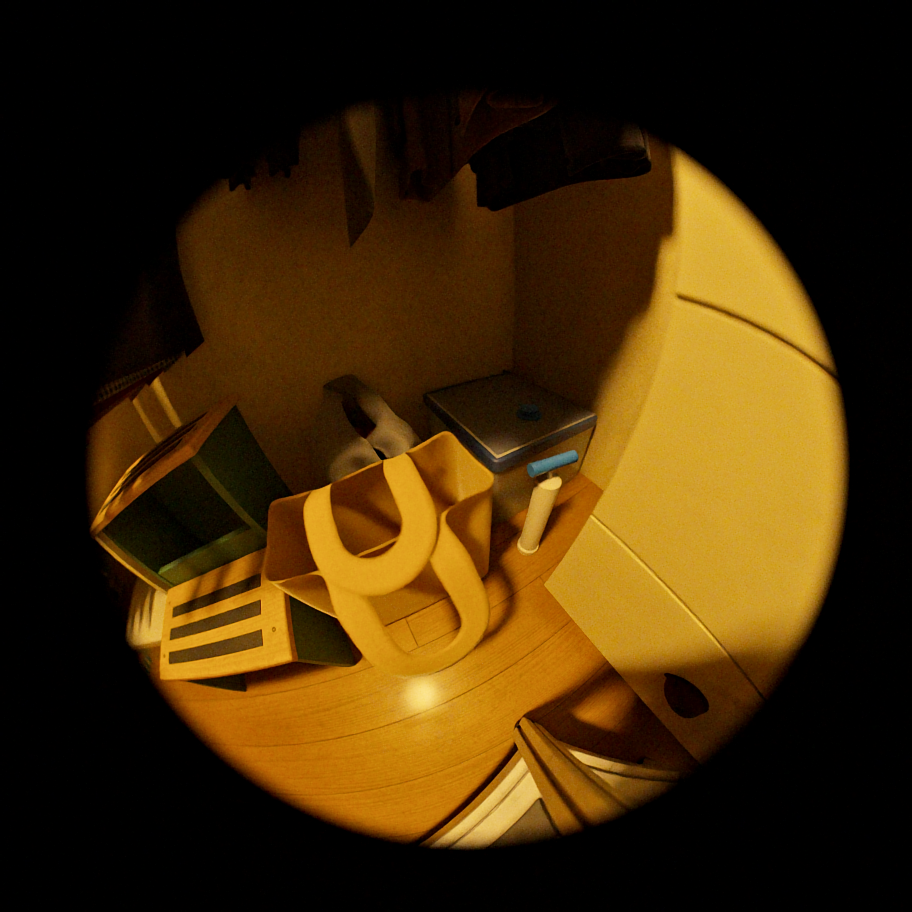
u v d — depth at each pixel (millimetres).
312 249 298
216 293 221
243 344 335
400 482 256
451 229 412
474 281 546
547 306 547
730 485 86
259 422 462
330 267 350
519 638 370
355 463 390
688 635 123
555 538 540
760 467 64
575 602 308
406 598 353
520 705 266
